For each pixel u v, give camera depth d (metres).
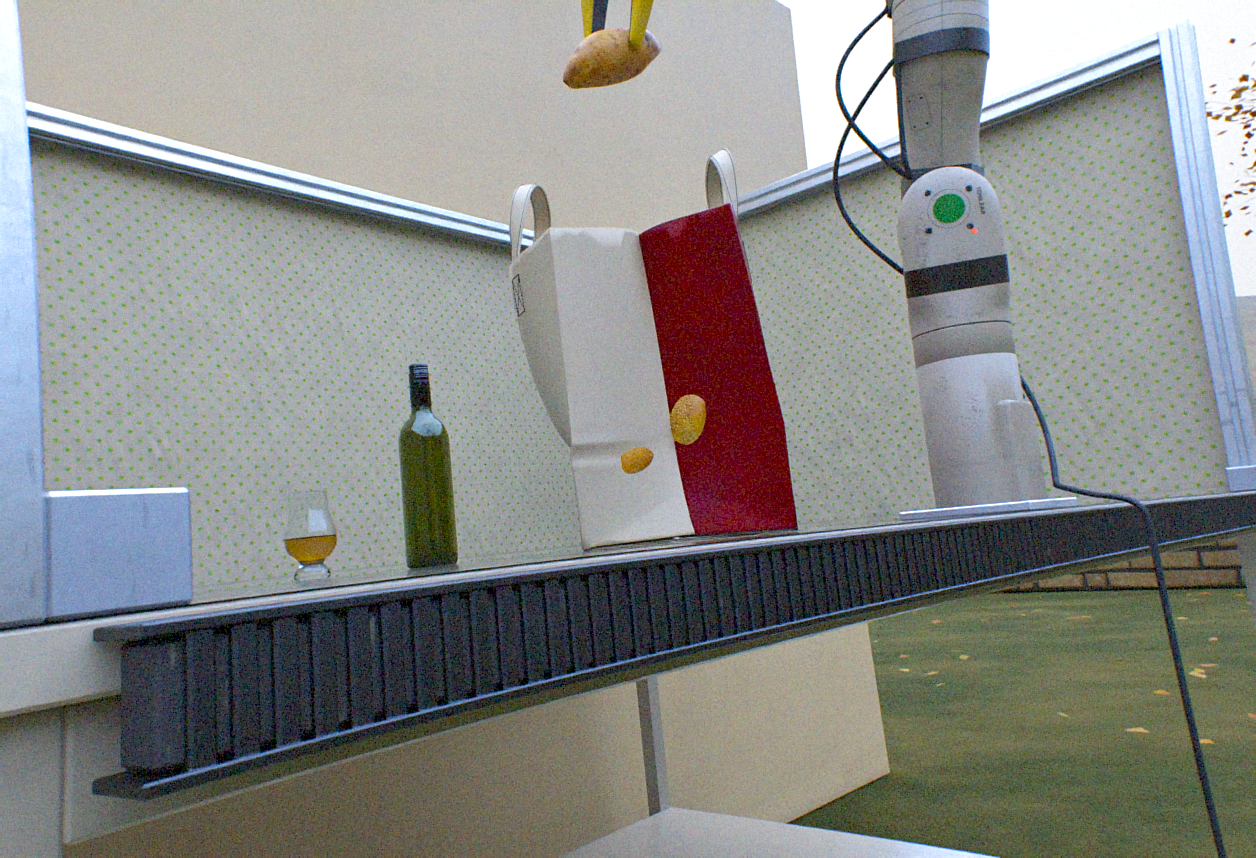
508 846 2.178
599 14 1.035
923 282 0.972
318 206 1.920
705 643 0.445
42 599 0.281
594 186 2.752
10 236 0.290
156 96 1.866
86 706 0.294
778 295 2.179
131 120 1.824
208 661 0.280
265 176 1.812
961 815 2.908
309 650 0.305
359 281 1.961
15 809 0.279
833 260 2.092
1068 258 1.788
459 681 0.341
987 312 0.956
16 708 0.273
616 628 0.405
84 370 1.562
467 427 2.107
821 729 3.152
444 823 2.067
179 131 1.885
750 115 3.435
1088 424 1.757
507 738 2.219
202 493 1.662
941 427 0.964
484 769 2.161
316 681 0.303
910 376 1.970
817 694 3.169
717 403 0.807
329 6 2.186
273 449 1.767
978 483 0.939
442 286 2.118
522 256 0.873
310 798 1.864
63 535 0.288
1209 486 1.642
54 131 1.555
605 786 2.419
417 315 2.055
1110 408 1.735
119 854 1.627
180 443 1.649
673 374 0.823
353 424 1.897
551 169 2.631
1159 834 2.667
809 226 2.133
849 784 3.216
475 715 0.394
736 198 0.899
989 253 0.960
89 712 0.294
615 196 2.814
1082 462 1.761
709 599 0.454
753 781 2.852
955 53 1.004
